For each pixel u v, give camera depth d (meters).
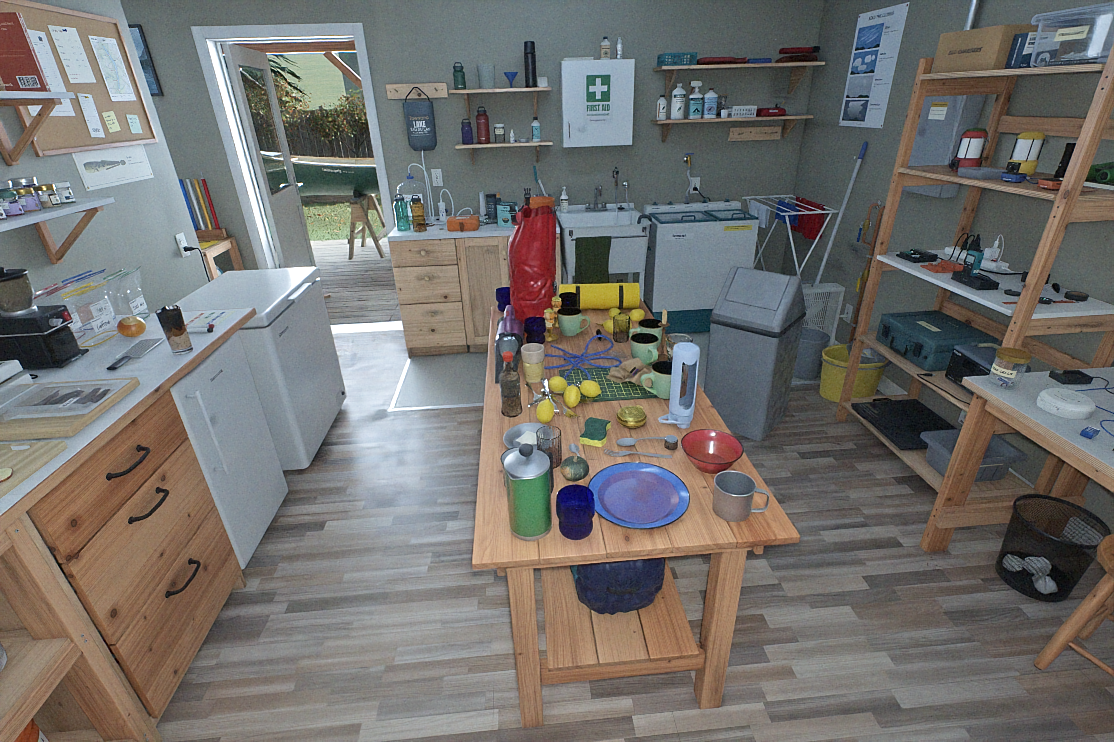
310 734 1.576
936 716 1.572
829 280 3.747
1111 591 1.505
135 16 3.333
